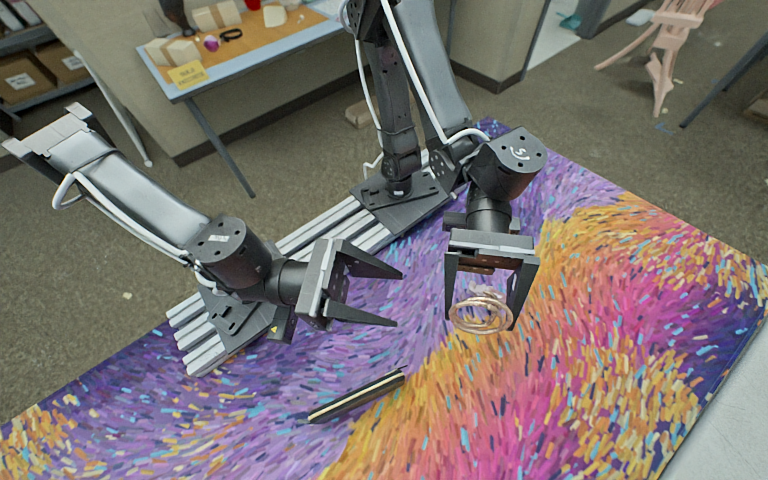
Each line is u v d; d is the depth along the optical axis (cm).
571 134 197.1
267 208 184.3
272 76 210.5
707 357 51.0
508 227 37.5
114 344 143.9
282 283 34.3
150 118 182.3
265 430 50.7
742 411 50.0
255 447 49.5
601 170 177.7
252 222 179.0
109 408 54.9
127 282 163.0
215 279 33.3
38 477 49.8
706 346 51.9
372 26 40.3
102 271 168.6
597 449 45.5
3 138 218.7
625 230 65.9
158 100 178.9
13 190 215.8
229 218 31.7
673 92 211.8
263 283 34.9
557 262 63.1
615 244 64.3
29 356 144.3
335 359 56.2
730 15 263.4
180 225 36.7
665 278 59.2
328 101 243.8
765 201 156.1
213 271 30.1
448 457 46.5
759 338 56.2
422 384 52.5
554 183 75.1
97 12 141.6
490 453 46.3
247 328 56.2
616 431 46.5
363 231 70.0
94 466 50.0
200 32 159.4
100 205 43.3
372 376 54.0
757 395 51.0
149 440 51.4
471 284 56.2
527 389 50.7
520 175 31.9
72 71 272.4
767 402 50.4
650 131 192.2
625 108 206.8
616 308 56.8
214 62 138.3
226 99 201.8
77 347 144.7
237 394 54.3
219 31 157.9
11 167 230.0
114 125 252.1
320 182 192.8
